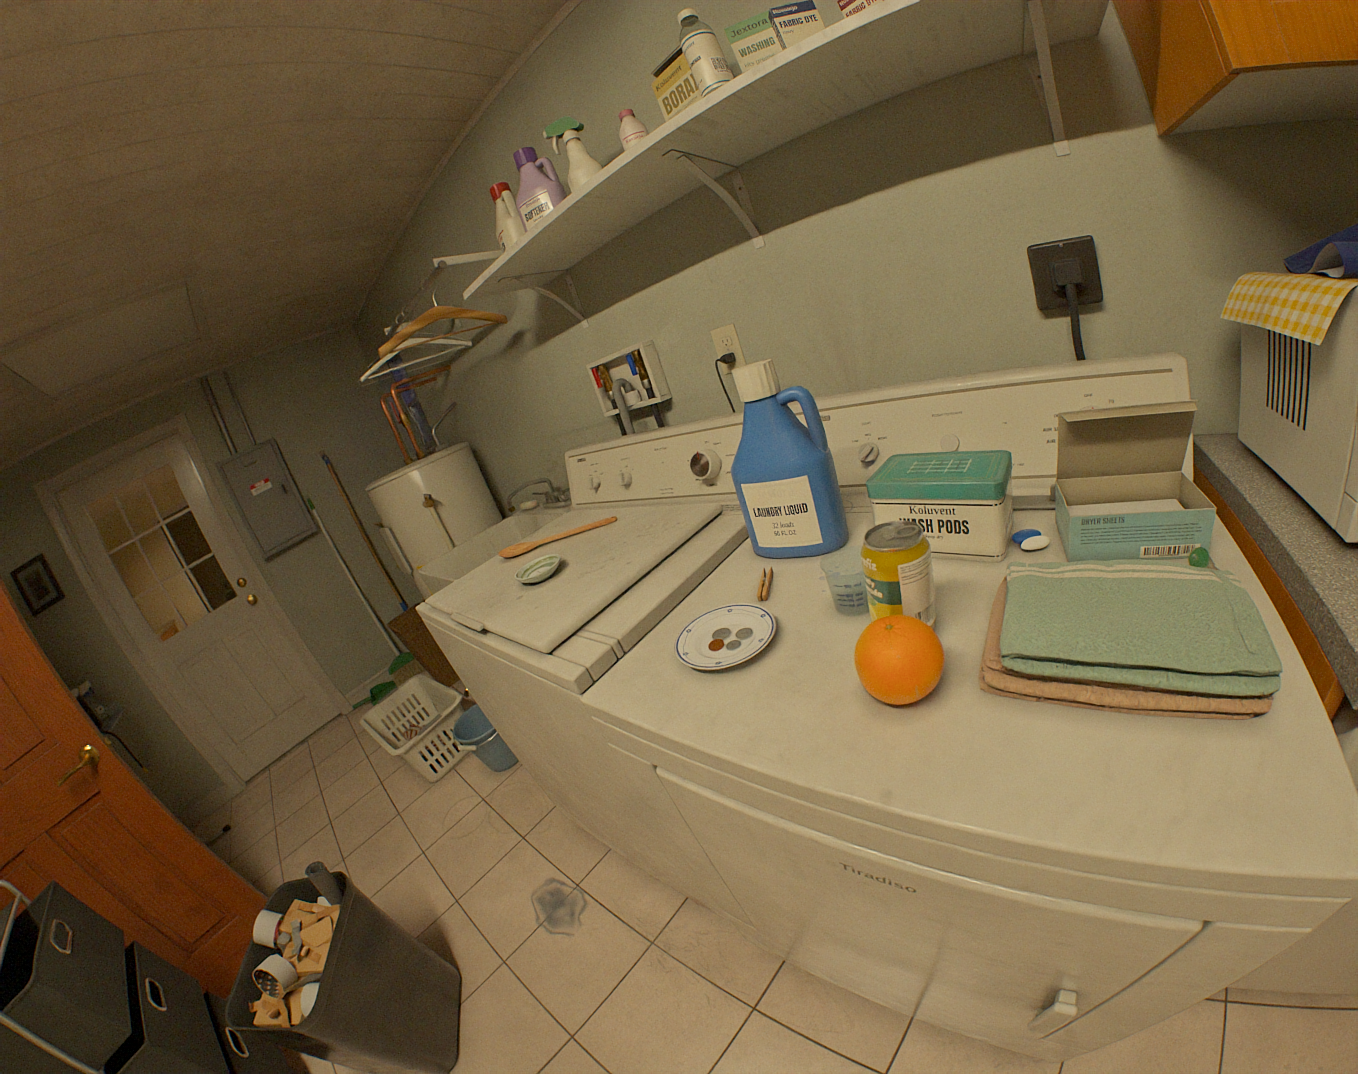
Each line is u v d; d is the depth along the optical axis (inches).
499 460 77.84
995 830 8.62
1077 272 20.27
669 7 25.70
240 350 72.66
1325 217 8.98
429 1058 22.36
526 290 53.31
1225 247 14.51
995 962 10.94
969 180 22.87
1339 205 7.96
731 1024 25.86
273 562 84.13
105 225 22.58
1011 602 12.88
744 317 38.72
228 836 58.16
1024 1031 12.72
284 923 24.10
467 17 26.26
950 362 30.20
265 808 65.26
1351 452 7.42
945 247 26.28
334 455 95.09
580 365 54.19
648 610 25.50
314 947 22.48
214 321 55.70
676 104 27.40
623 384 48.60
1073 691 10.28
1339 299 6.23
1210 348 17.84
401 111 35.80
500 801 58.36
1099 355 23.15
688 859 24.51
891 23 14.01
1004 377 22.79
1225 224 13.87
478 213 51.38
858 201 28.06
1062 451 17.08
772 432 23.03
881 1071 18.95
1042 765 9.51
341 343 94.40
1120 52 12.47
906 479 20.22
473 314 49.98
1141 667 8.91
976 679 13.23
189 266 38.74
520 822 53.88
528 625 26.24
